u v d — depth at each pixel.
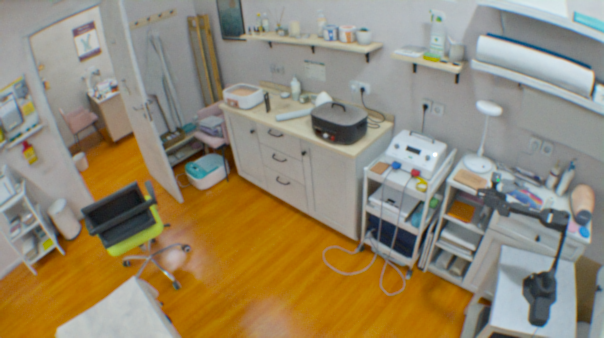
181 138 3.266
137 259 2.165
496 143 1.624
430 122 1.894
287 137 2.213
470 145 1.763
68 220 2.432
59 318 1.744
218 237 2.508
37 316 1.708
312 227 2.533
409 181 1.762
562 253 1.194
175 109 3.299
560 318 0.919
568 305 0.954
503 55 1.127
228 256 2.337
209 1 2.767
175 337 1.072
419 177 1.761
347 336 1.733
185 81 3.314
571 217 1.193
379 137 1.989
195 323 1.848
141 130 2.701
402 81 1.887
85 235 2.564
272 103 2.508
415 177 1.780
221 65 3.187
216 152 3.609
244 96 2.375
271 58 2.607
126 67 2.203
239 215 2.711
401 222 1.864
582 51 0.992
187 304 1.975
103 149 4.038
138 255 2.360
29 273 2.091
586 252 1.381
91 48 4.056
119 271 2.209
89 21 3.822
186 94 3.390
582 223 1.120
